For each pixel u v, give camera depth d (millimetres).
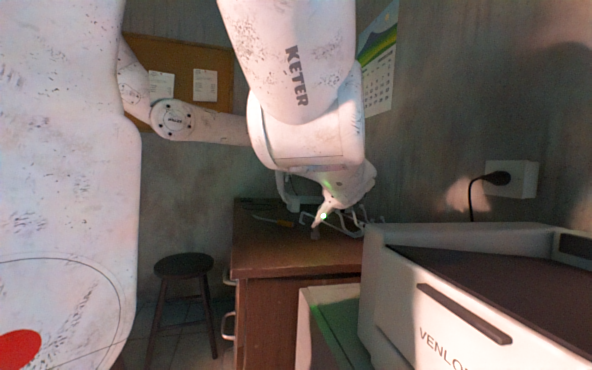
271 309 585
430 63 832
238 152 1659
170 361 1154
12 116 149
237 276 549
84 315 186
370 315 357
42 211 163
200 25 1541
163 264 1208
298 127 182
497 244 374
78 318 184
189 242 1635
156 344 1256
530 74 546
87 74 193
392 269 293
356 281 631
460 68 719
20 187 154
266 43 141
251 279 567
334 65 153
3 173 148
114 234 198
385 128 1072
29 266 161
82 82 184
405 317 269
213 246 1673
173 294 1640
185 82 1535
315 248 711
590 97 452
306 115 173
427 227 370
